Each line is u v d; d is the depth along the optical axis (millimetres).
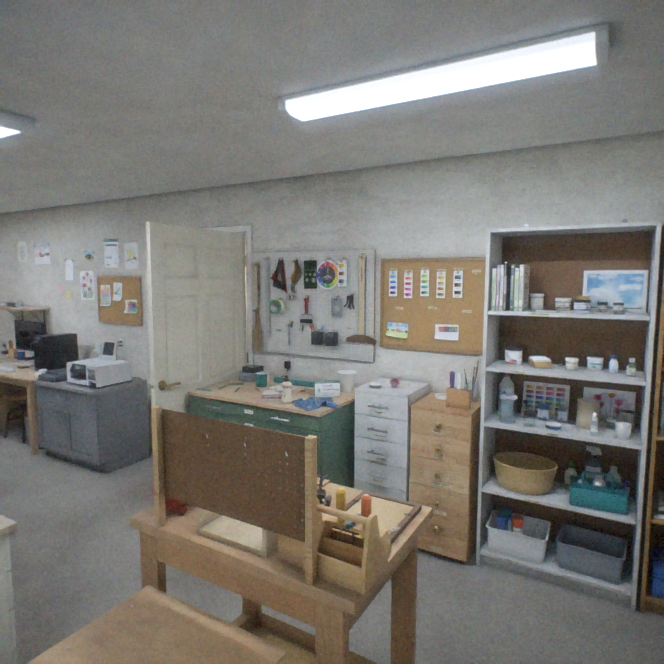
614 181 2676
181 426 1603
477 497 3015
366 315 3485
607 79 1886
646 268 2627
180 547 1626
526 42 1579
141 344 4782
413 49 1642
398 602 1830
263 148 2901
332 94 1961
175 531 1639
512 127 2488
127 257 4777
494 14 1423
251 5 1378
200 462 1572
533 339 2946
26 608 2511
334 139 2710
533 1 1356
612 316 2441
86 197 4688
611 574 2576
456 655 2204
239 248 3956
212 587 2684
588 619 2438
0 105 2184
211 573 1561
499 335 3044
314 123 2430
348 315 3559
